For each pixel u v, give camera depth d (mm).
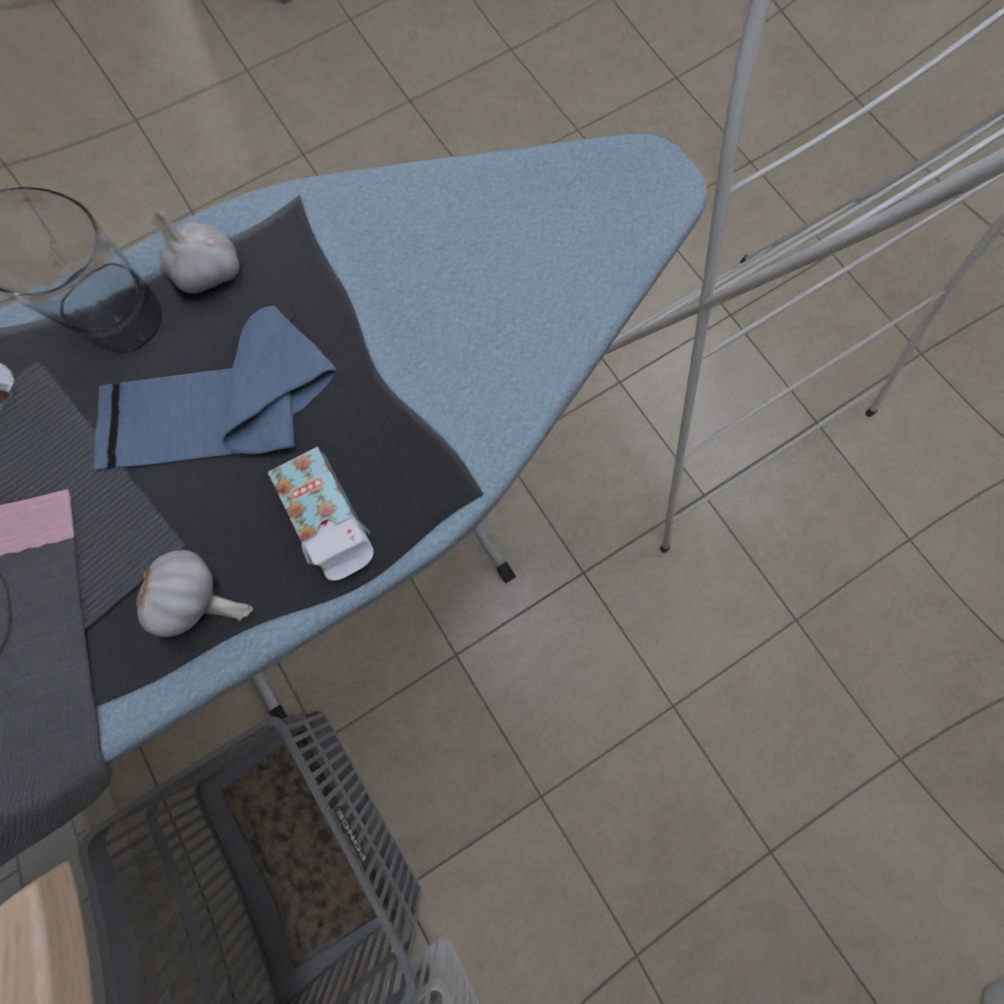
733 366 1432
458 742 1237
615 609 1299
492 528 1343
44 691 423
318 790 945
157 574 400
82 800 434
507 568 1295
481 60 1661
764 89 1626
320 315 496
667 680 1262
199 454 467
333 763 1226
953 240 1507
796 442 1386
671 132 1597
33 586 439
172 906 1171
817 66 1638
